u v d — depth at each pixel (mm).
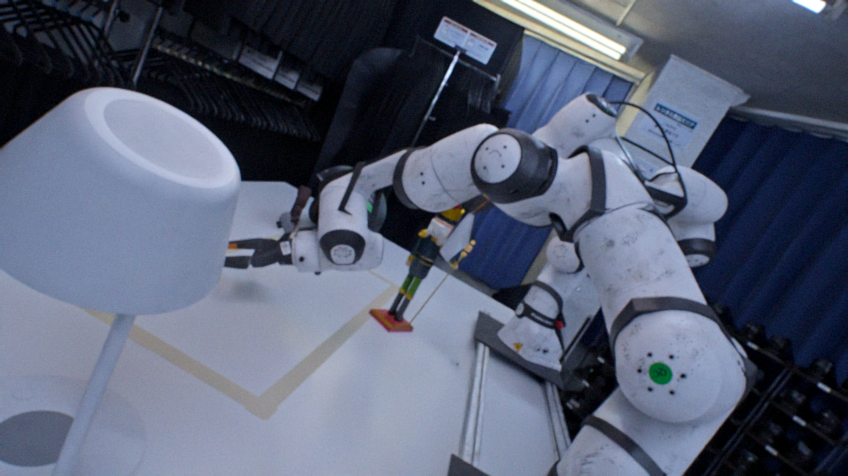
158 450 520
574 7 2766
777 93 2518
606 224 547
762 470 2235
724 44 2325
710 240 1069
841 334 2300
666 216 956
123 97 366
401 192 780
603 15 2705
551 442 1022
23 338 568
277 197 1755
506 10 3431
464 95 2360
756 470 2227
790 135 2709
